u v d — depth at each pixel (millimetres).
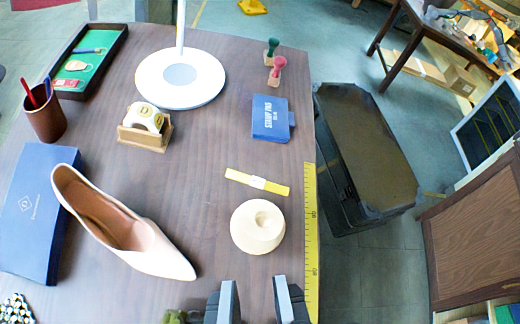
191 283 384
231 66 632
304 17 2606
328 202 1497
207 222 437
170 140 498
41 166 368
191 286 382
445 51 3224
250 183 481
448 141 2146
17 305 279
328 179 1474
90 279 347
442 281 1254
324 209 1537
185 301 368
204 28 2168
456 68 2187
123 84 541
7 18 1864
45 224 327
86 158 442
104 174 436
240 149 520
